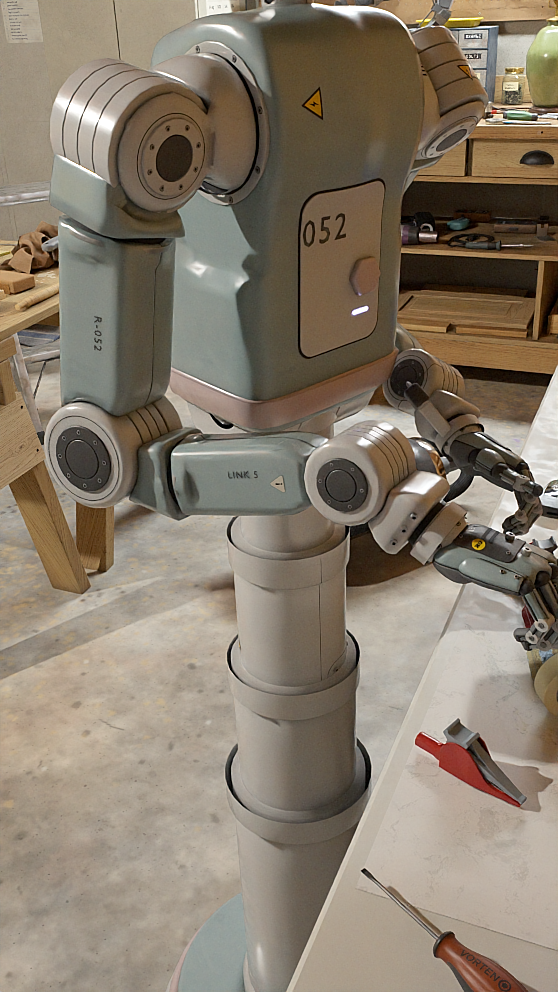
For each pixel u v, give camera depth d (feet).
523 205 11.681
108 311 2.099
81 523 7.833
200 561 7.947
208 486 2.155
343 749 3.215
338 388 2.568
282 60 2.032
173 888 5.030
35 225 14.602
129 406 2.205
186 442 2.201
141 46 11.203
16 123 13.939
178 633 7.056
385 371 2.698
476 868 2.116
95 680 6.605
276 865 3.354
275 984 3.686
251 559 2.839
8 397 6.175
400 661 6.654
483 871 2.108
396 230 2.513
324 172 2.202
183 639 6.987
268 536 2.826
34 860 5.233
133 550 8.152
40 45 13.219
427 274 12.537
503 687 2.658
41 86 13.515
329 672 3.065
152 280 2.130
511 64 11.031
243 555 2.857
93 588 7.647
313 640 2.968
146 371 2.206
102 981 4.569
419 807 2.280
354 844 2.196
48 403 11.251
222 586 7.596
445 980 1.883
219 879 5.070
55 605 7.452
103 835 5.371
